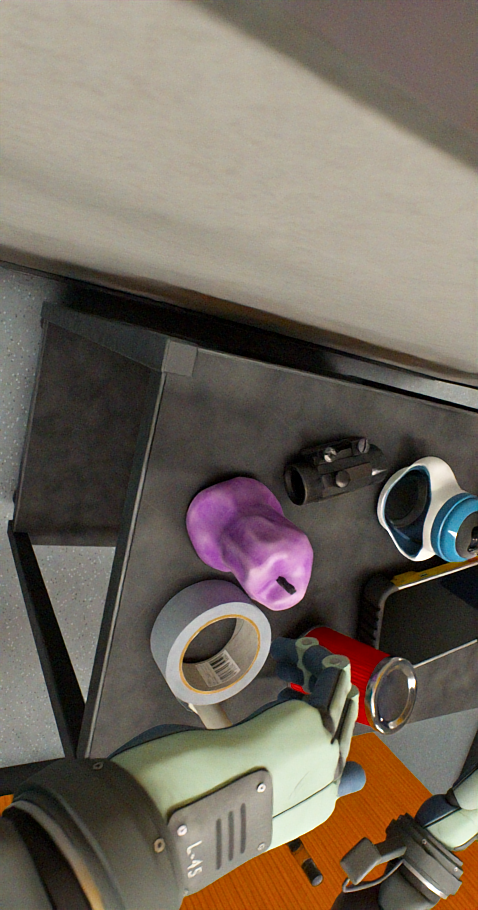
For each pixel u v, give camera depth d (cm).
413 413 60.3
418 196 13.6
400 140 10.7
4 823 14.2
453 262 19.4
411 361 103.6
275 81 9.6
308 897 126.4
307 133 11.5
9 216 36.5
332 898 127.6
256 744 19.2
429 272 22.1
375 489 60.9
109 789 15.8
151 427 46.3
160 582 51.0
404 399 59.0
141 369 105.8
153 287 75.4
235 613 50.6
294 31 7.9
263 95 10.2
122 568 48.9
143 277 62.0
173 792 17.3
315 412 53.8
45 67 11.2
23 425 119.3
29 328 114.0
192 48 9.1
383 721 50.8
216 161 14.8
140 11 8.3
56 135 15.9
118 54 9.9
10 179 23.9
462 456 66.5
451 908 132.0
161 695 55.1
